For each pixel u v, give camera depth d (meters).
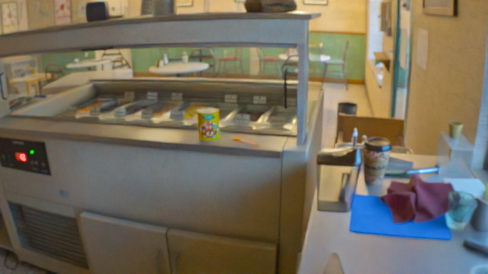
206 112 1.343
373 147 0.955
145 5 1.726
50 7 6.681
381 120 1.957
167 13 1.442
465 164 1.093
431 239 0.732
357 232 0.786
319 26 6.724
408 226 0.785
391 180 1.015
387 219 0.822
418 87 1.971
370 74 5.556
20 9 6.672
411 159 1.152
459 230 0.749
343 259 0.701
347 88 6.394
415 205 0.847
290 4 1.272
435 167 1.033
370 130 1.991
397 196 0.866
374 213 0.851
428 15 1.686
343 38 6.658
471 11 1.040
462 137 1.159
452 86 1.302
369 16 5.823
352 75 6.831
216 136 1.371
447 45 1.364
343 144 1.793
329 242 0.760
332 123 4.613
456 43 1.236
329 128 4.431
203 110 1.369
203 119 1.341
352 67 6.783
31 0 6.757
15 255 2.113
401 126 1.937
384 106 3.606
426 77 1.769
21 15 6.732
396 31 2.872
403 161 1.116
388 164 1.113
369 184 1.000
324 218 0.851
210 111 1.354
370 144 0.962
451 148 1.043
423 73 1.842
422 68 1.867
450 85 1.330
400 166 1.105
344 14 6.520
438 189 0.860
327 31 6.687
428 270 0.637
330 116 4.901
